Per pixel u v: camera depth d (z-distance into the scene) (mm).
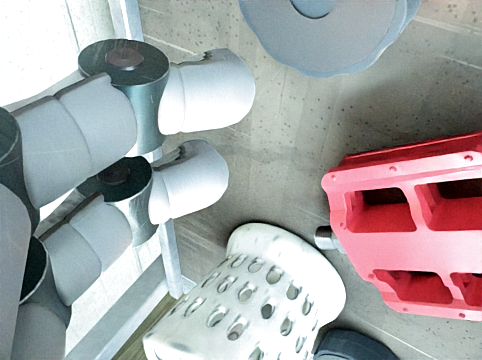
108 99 63
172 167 82
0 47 291
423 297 230
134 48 73
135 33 249
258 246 296
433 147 182
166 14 233
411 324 287
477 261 189
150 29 247
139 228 82
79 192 76
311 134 230
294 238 290
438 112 183
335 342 330
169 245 401
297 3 162
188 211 87
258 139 255
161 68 70
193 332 246
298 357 264
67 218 71
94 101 62
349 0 150
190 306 267
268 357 246
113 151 66
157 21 240
